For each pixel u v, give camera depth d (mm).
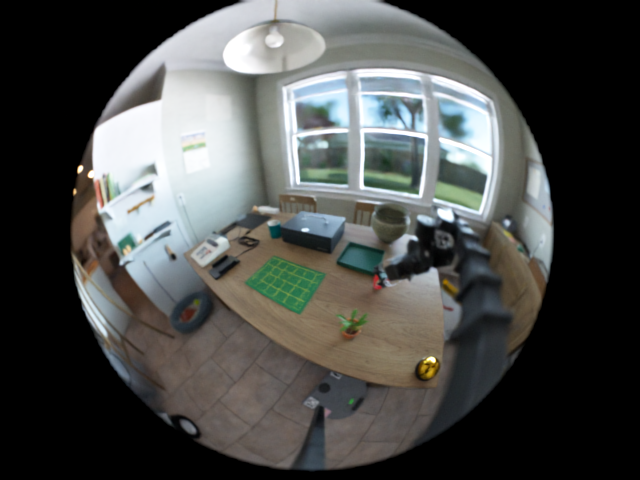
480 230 857
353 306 463
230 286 563
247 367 708
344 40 514
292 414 400
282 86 1139
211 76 691
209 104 897
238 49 209
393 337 333
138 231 656
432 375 157
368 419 303
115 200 329
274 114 1407
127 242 496
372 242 787
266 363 760
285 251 773
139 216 651
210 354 733
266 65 384
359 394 443
